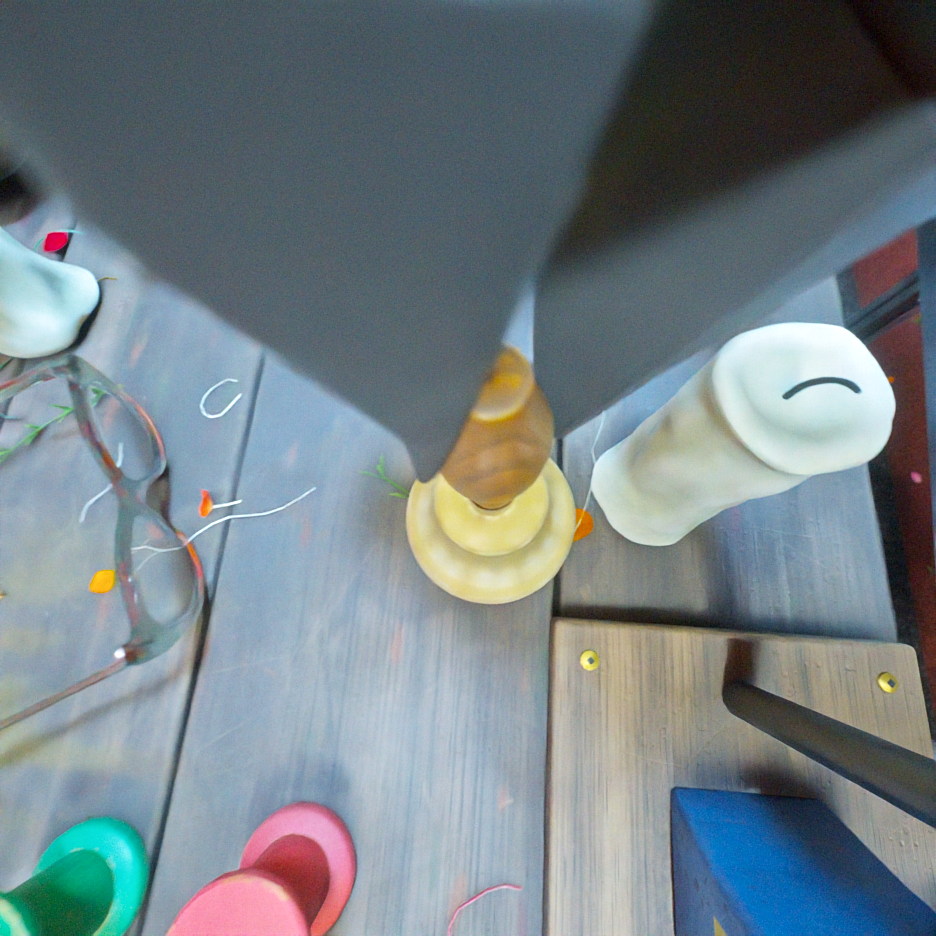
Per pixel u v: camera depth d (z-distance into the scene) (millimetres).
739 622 204
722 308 54
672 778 172
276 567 215
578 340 79
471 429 67
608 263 68
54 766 195
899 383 997
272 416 236
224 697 201
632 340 68
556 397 91
